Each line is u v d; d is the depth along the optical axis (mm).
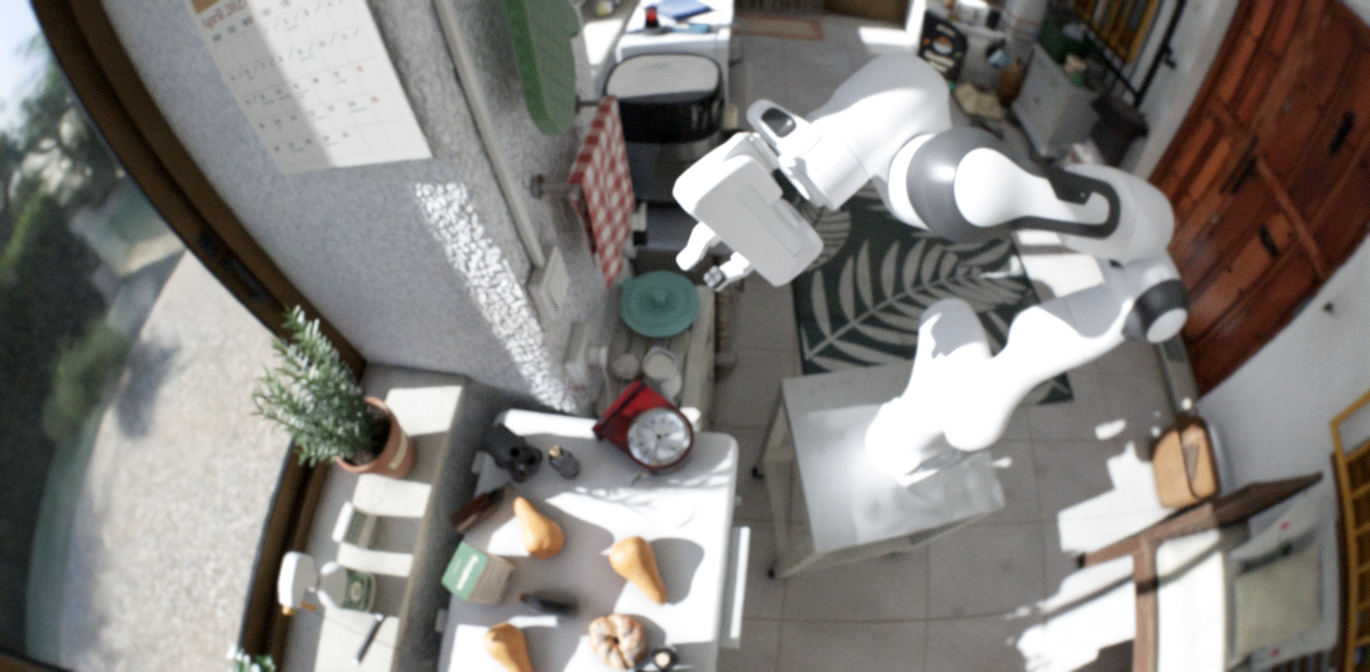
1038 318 615
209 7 257
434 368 895
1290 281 954
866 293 2054
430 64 371
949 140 352
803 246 533
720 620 704
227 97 368
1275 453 919
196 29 284
